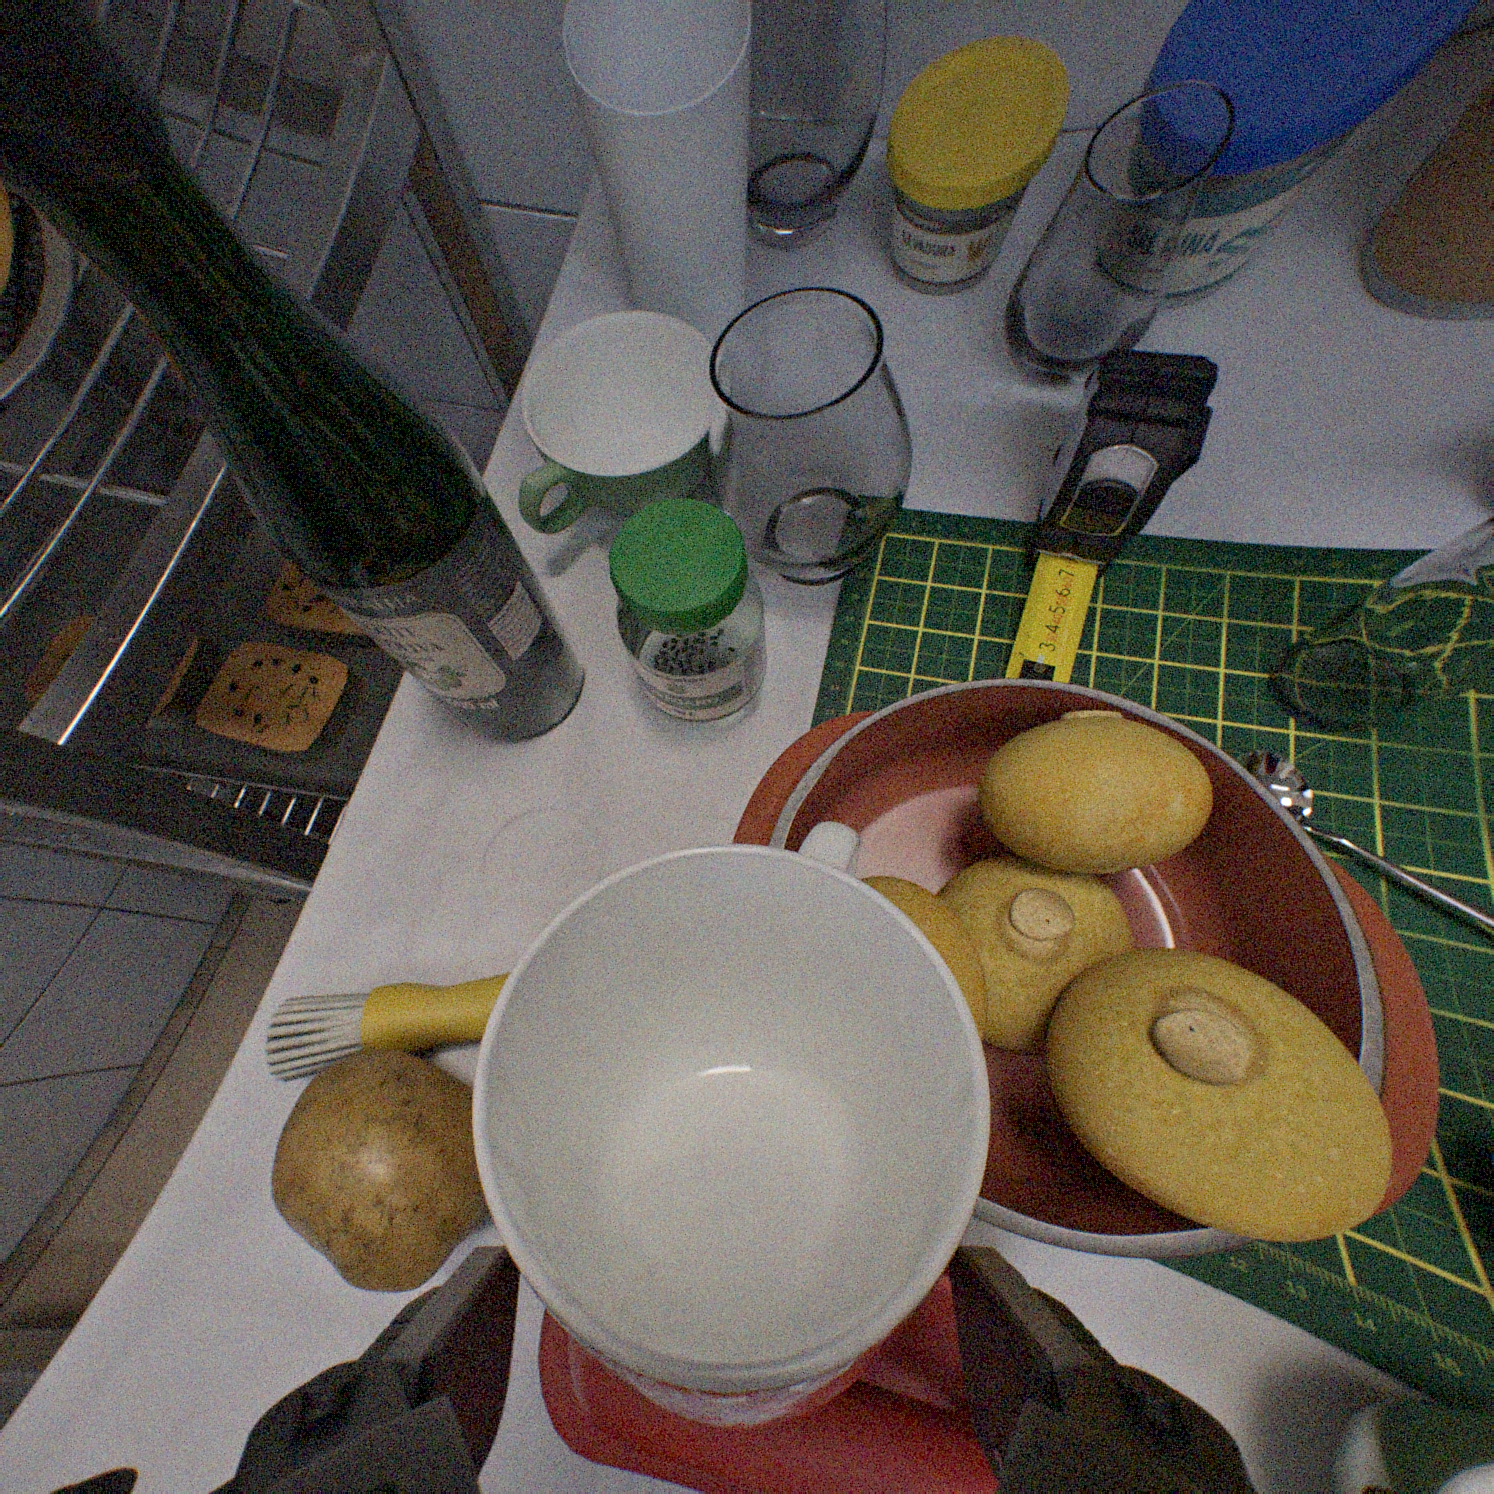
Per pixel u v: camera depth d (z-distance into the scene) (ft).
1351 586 1.165
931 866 1.039
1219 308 1.369
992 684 0.909
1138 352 1.065
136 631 1.256
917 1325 0.805
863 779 1.043
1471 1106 0.945
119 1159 3.818
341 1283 0.973
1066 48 1.448
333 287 1.531
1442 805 1.052
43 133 0.510
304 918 1.132
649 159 1.118
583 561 1.311
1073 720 0.836
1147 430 1.012
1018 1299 0.367
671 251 1.237
